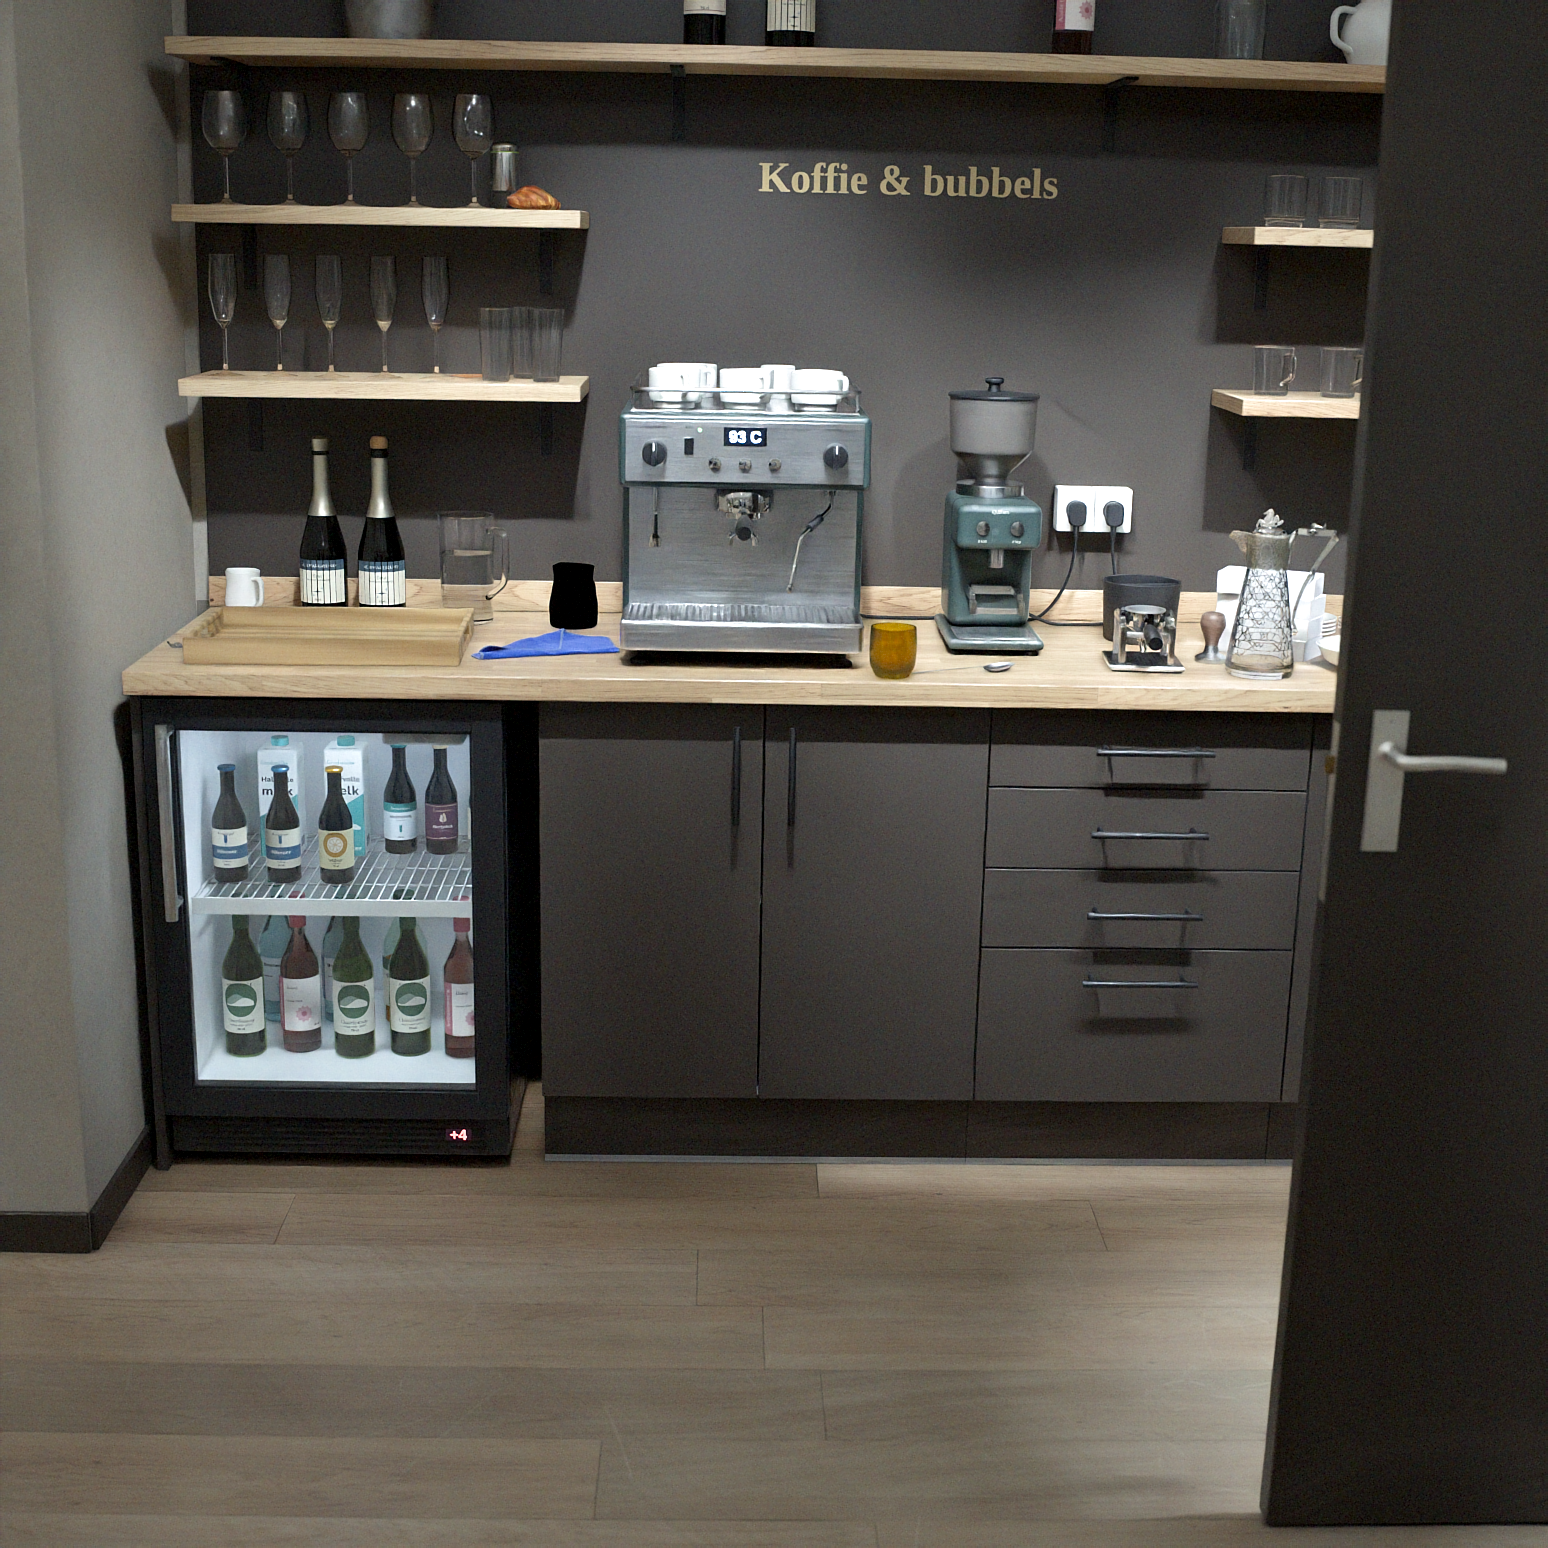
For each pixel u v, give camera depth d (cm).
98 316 336.9
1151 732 354.5
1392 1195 260.9
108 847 347.8
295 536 400.5
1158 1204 365.7
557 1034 365.3
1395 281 232.9
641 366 394.2
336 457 396.9
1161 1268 342.7
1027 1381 307.8
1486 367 235.5
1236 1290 335.8
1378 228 233.3
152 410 370.4
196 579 403.4
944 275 391.4
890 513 402.3
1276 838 359.7
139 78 357.2
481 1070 364.8
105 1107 347.5
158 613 376.9
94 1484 276.4
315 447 385.0
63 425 320.0
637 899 359.5
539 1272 337.2
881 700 347.8
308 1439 288.6
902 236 389.4
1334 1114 257.9
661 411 347.7
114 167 343.8
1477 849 249.8
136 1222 350.4
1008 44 381.3
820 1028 366.2
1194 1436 294.1
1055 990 365.6
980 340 394.6
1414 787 247.6
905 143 385.3
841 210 388.0
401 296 389.8
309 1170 371.7
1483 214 231.3
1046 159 386.6
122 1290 327.7
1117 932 363.2
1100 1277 339.4
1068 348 395.3
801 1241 349.7
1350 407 374.5
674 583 368.7
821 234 389.0
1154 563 406.0
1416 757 240.4
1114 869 360.9
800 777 354.9
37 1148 335.5
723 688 346.6
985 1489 280.6
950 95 383.3
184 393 368.7
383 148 383.1
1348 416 374.9
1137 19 380.7
